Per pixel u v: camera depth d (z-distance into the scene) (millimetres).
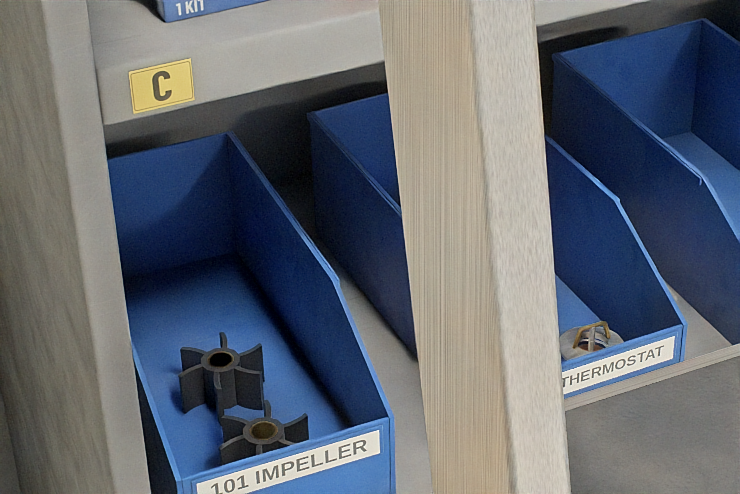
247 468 940
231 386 1059
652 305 1068
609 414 588
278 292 1137
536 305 493
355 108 1199
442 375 543
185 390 1055
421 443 1041
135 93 758
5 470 1354
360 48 798
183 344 1126
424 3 479
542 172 479
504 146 471
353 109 1199
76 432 957
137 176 1152
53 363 975
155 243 1188
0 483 1359
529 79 467
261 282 1174
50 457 1108
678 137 1343
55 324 926
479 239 485
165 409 1068
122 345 829
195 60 763
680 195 1132
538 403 505
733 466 563
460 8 457
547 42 1350
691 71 1319
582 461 567
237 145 1149
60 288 874
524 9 459
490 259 483
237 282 1186
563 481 518
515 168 475
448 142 489
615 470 563
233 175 1176
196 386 1061
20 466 1314
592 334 1070
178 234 1192
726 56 1276
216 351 1068
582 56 1264
